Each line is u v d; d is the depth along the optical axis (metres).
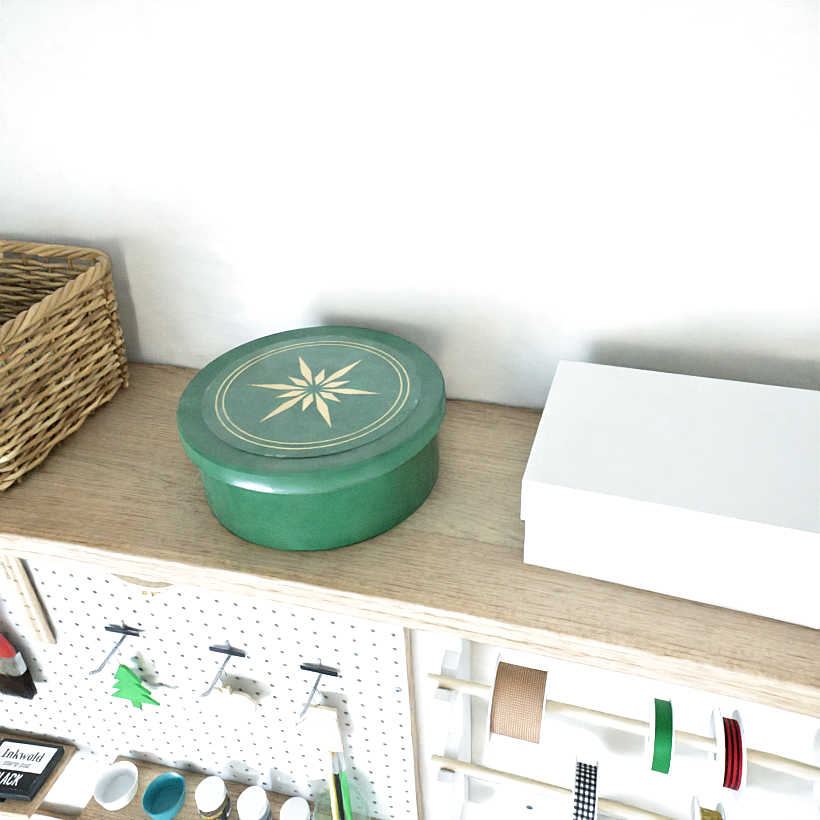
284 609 0.888
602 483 0.457
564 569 0.498
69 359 0.622
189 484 0.591
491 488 0.572
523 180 0.551
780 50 0.469
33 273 0.694
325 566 0.512
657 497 0.445
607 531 0.464
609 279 0.576
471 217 0.577
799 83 0.476
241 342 0.709
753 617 0.466
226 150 0.601
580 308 0.596
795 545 0.426
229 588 0.522
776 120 0.489
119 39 0.575
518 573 0.500
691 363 0.599
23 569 0.967
